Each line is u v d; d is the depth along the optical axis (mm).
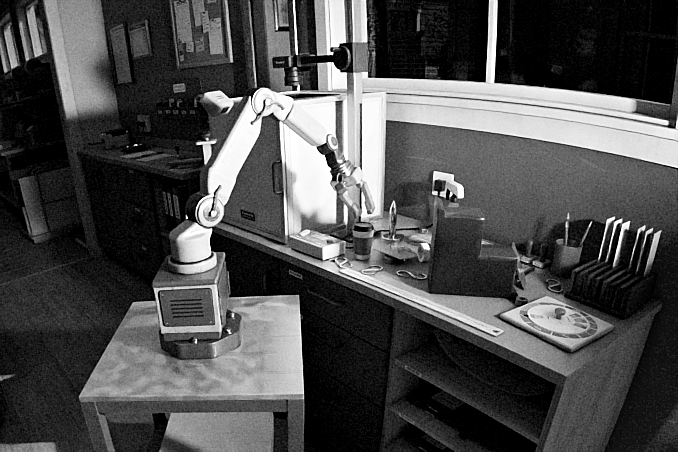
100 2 3387
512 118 1347
